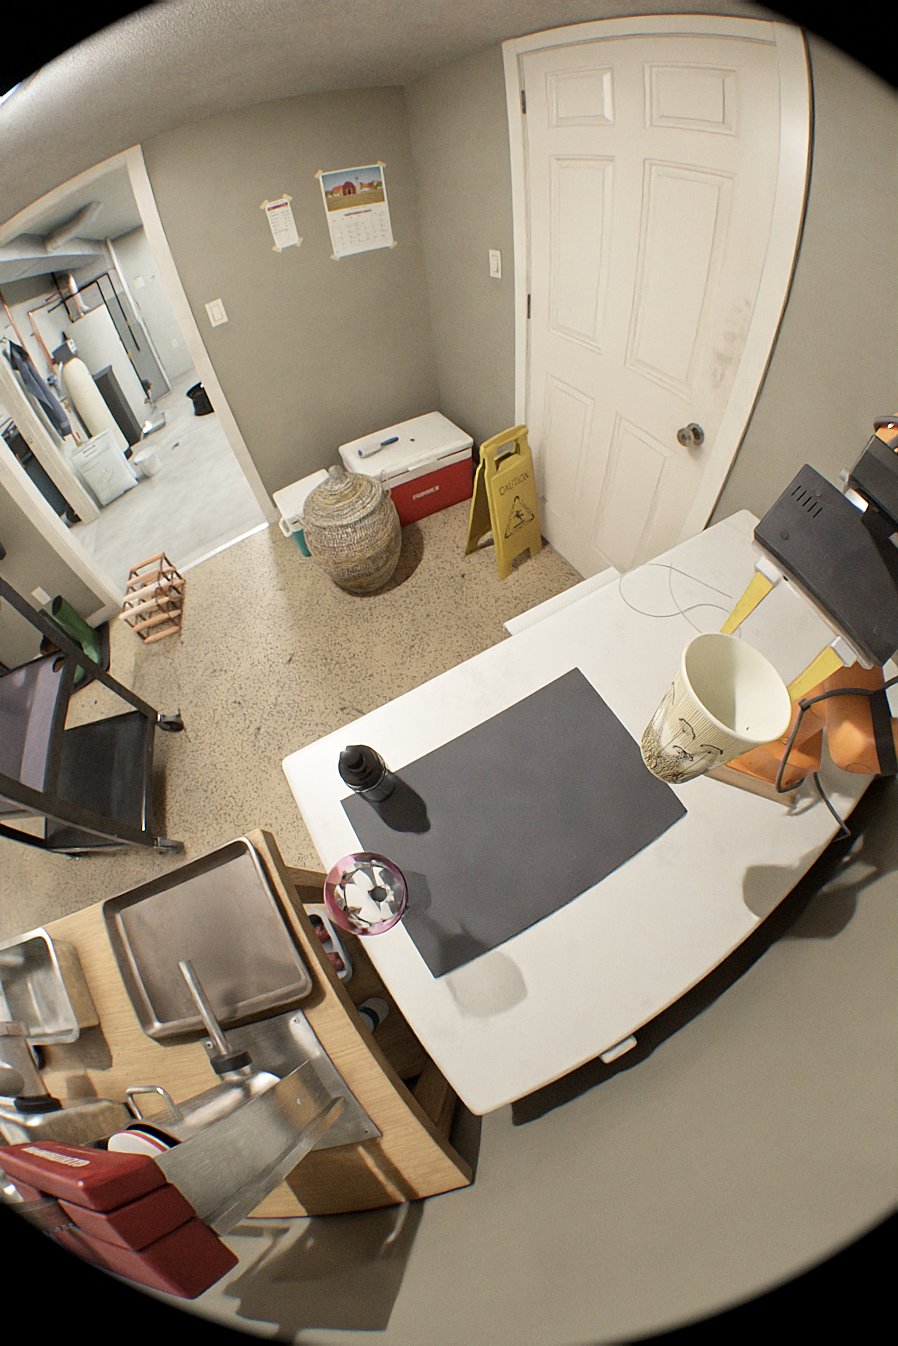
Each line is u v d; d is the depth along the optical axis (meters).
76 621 1.735
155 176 0.638
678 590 0.760
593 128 0.504
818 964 0.354
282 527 2.014
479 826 0.573
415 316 1.747
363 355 1.798
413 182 1.154
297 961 0.458
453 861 0.550
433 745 0.644
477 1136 0.407
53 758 0.885
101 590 1.879
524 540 1.853
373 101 0.729
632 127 0.435
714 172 0.409
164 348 3.870
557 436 1.526
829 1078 0.156
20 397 1.579
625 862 0.530
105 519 2.600
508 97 0.537
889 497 0.148
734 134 0.289
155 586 1.770
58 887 1.240
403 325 1.761
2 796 0.658
